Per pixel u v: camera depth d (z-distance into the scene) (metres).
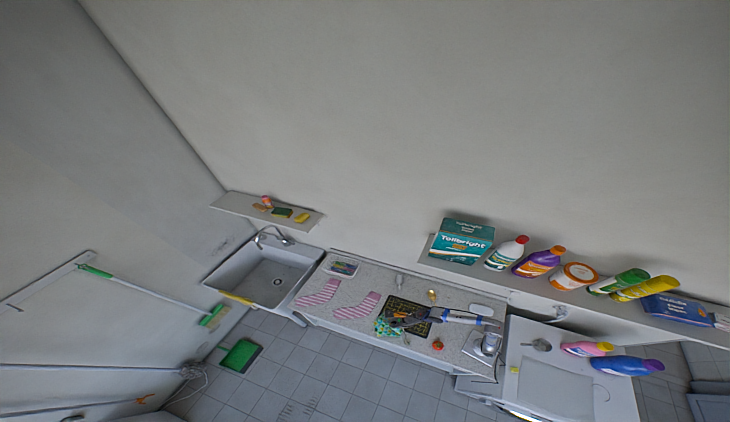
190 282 1.549
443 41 0.535
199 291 1.647
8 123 0.719
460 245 0.933
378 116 0.740
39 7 0.688
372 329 1.385
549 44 0.484
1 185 0.752
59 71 0.763
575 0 0.427
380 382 1.896
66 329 1.056
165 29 0.726
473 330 1.381
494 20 0.481
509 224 0.950
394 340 1.345
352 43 0.596
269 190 1.333
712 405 1.718
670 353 2.092
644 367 1.102
